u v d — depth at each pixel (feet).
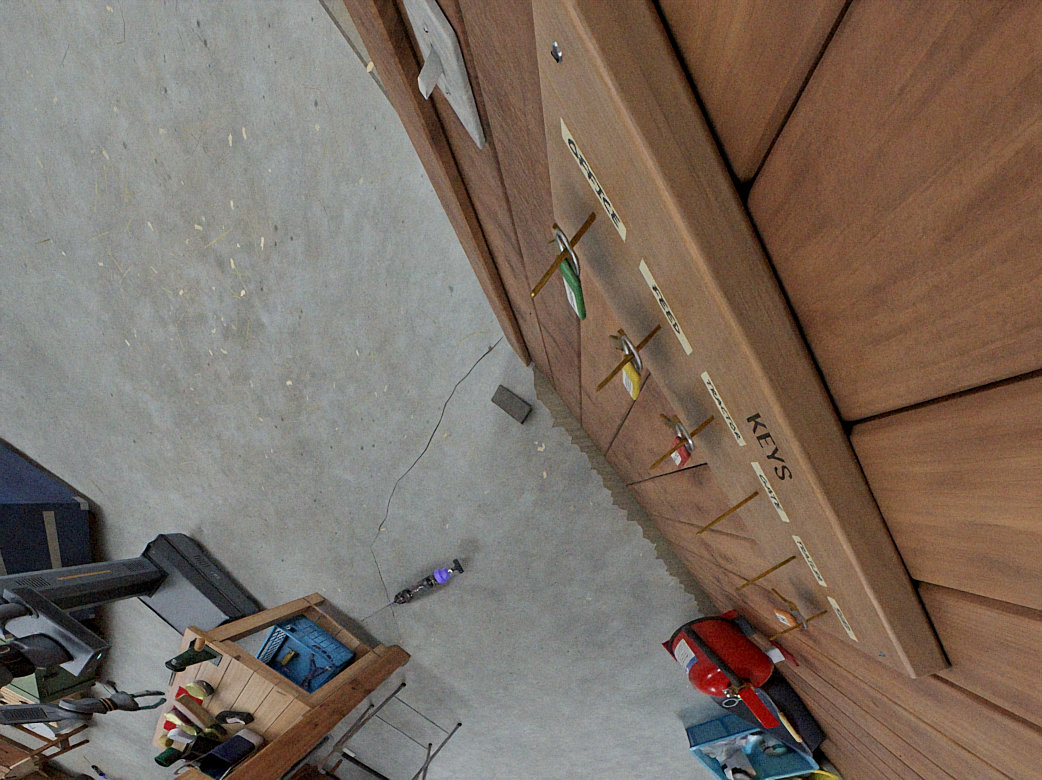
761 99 0.393
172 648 8.083
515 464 3.967
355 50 2.477
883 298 0.424
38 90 2.939
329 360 3.721
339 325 3.508
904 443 0.531
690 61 0.428
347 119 2.678
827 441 0.625
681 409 0.949
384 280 3.219
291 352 3.752
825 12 0.313
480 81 0.843
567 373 2.339
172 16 2.556
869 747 2.295
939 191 0.324
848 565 0.760
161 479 5.164
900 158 0.331
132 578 5.210
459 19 0.759
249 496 5.015
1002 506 0.469
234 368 3.978
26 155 3.216
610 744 6.778
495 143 0.993
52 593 4.427
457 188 1.444
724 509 1.472
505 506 4.295
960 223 0.327
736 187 0.490
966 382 0.412
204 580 5.685
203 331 3.810
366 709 7.909
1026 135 0.266
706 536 2.127
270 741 5.390
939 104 0.290
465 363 3.478
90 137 3.049
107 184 3.220
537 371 3.392
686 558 3.602
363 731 8.570
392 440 4.096
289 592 6.074
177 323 3.816
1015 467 0.424
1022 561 0.499
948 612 0.714
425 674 6.669
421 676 6.734
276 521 5.187
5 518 4.942
